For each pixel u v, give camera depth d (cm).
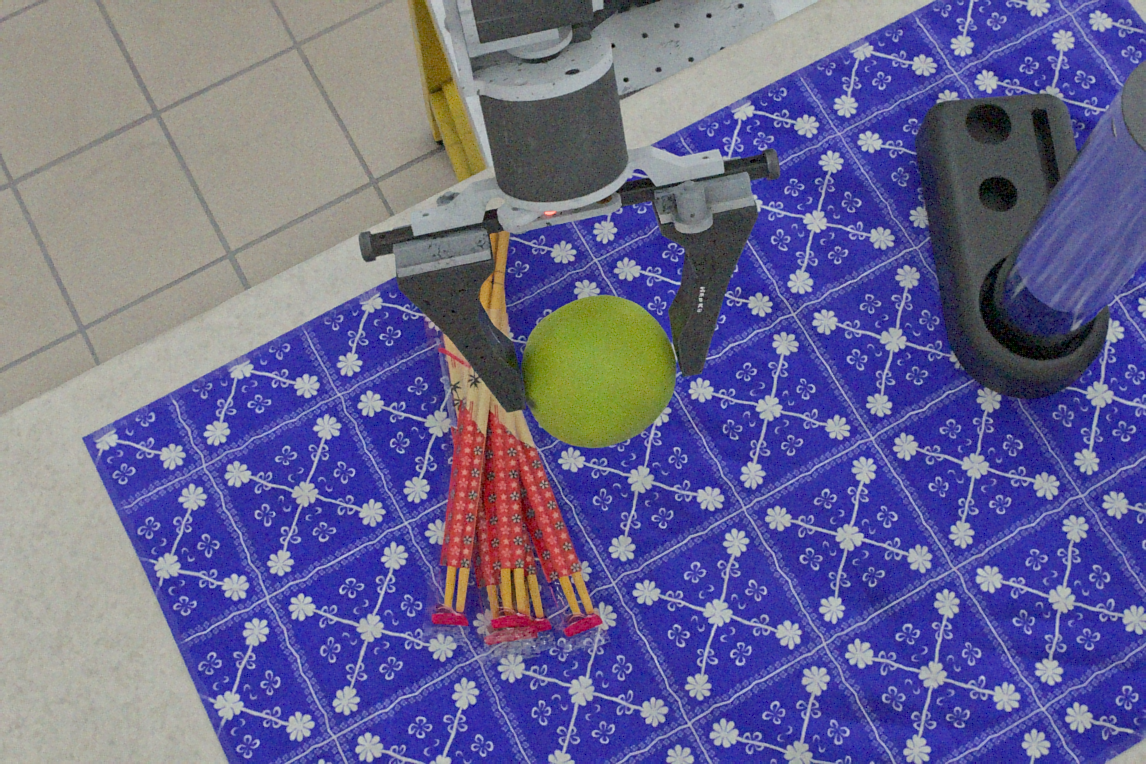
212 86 192.1
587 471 83.2
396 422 84.2
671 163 66.2
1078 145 89.1
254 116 190.7
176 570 81.7
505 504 80.5
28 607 81.2
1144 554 81.7
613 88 63.4
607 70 62.7
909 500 82.6
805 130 89.5
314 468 83.4
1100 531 82.1
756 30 139.0
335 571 81.6
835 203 88.1
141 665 80.3
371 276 87.0
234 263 184.7
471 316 68.3
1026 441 83.7
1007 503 82.6
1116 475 83.1
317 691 79.7
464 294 67.7
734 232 67.4
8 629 80.9
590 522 82.4
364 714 79.3
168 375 85.2
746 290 86.5
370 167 188.5
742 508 82.5
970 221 83.6
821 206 88.0
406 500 82.8
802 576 81.4
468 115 138.9
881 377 84.8
